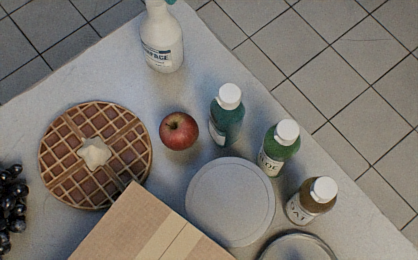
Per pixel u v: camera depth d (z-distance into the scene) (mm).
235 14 1797
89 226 745
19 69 1705
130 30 857
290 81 1713
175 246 601
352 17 1803
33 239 737
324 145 1639
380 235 750
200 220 673
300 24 1789
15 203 715
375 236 749
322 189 601
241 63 841
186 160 782
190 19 867
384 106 1690
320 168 783
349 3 1823
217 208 674
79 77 825
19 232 709
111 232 605
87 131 782
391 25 1796
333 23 1793
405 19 1806
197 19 867
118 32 855
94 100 812
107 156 762
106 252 597
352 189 773
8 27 1758
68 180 755
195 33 858
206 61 840
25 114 802
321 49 1757
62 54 1728
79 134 782
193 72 833
